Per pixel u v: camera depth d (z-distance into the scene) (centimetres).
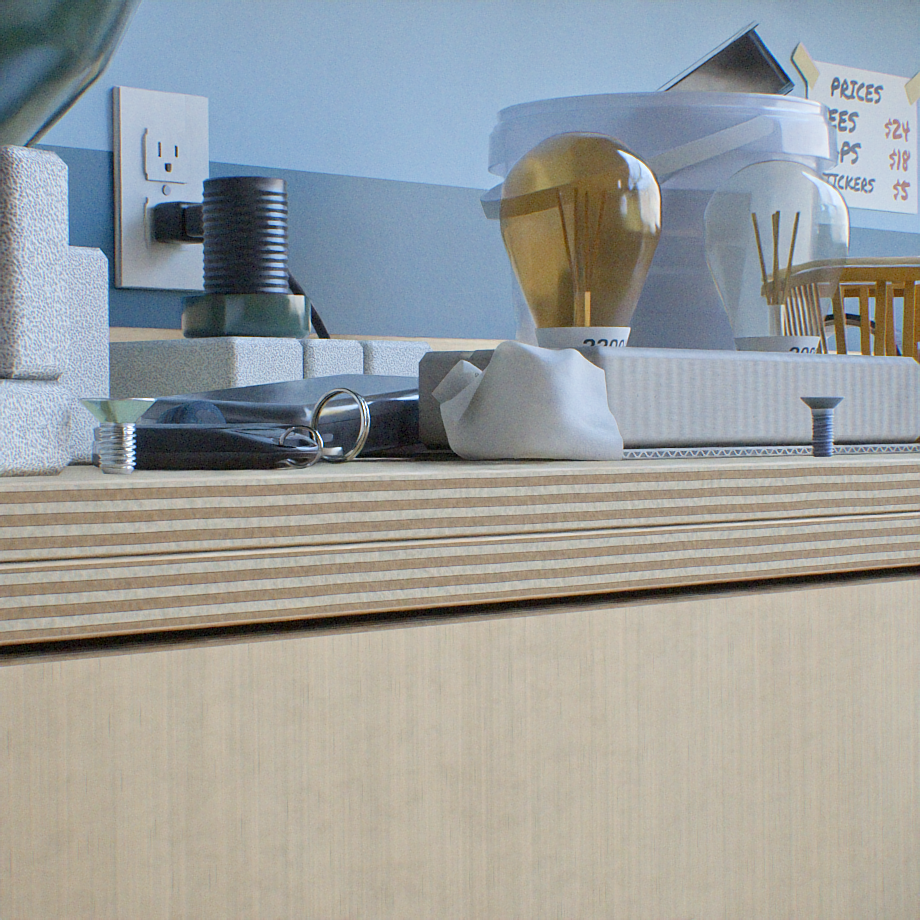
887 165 206.4
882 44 206.1
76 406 87.0
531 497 73.9
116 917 62.3
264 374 116.3
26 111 84.4
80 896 61.4
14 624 59.5
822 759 86.0
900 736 89.8
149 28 146.3
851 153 202.3
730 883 81.9
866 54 204.3
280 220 123.1
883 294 108.9
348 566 68.1
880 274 108.4
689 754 80.2
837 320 109.3
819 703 85.8
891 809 89.3
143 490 62.5
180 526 63.5
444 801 71.4
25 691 60.2
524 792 74.1
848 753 87.2
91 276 87.5
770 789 83.6
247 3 152.2
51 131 140.9
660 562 78.6
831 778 86.4
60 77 84.4
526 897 74.2
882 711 88.9
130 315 145.3
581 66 176.5
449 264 166.0
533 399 82.1
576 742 75.9
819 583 86.9
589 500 75.9
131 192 144.6
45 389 66.4
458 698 71.9
